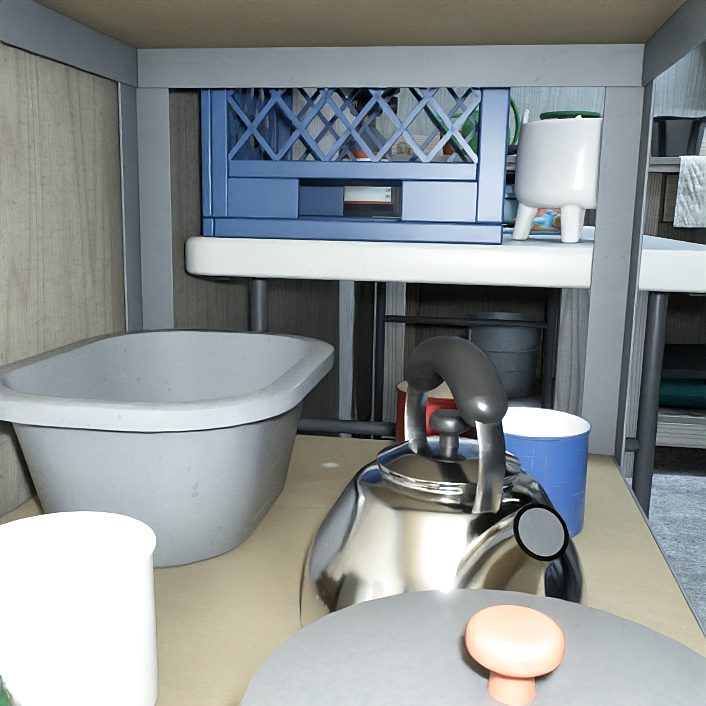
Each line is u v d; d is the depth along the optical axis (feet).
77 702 1.119
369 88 2.752
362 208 4.780
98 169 2.527
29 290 2.173
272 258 2.860
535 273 2.724
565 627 0.837
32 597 1.071
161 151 2.675
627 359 2.473
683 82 8.556
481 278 2.756
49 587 1.350
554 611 0.885
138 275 2.745
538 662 0.660
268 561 1.775
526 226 3.236
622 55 2.389
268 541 1.880
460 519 1.312
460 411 1.314
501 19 2.103
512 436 1.865
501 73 2.451
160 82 2.623
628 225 2.482
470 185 2.761
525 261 2.722
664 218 7.126
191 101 3.289
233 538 1.801
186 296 3.340
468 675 0.732
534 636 0.677
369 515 1.371
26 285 2.158
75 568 1.358
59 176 2.298
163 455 1.610
